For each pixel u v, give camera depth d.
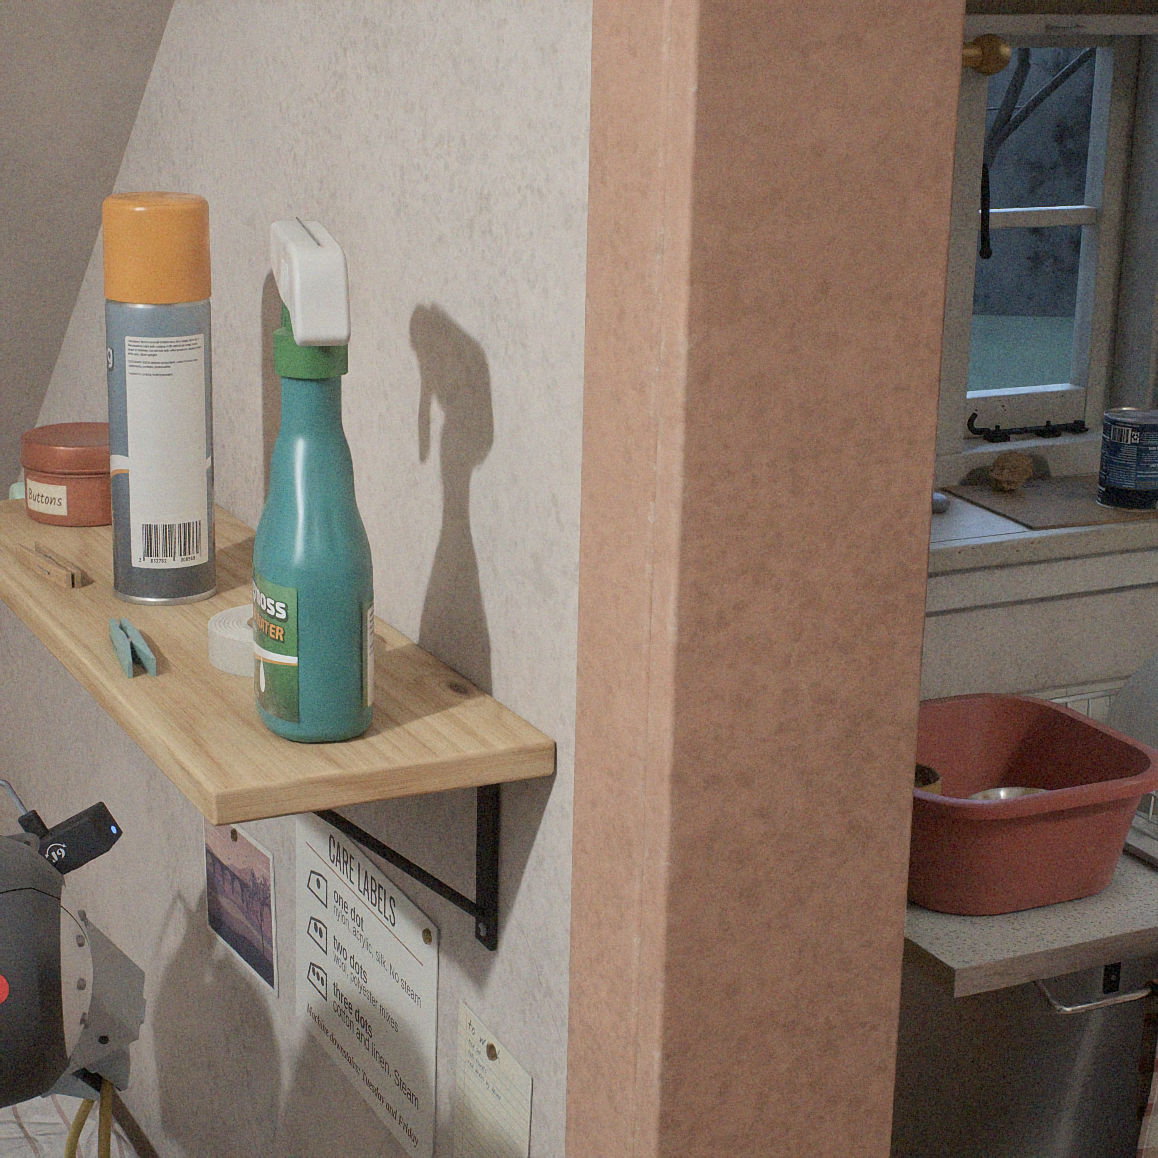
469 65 1.131
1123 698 2.731
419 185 1.200
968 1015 2.965
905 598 1.030
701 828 1.012
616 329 0.992
